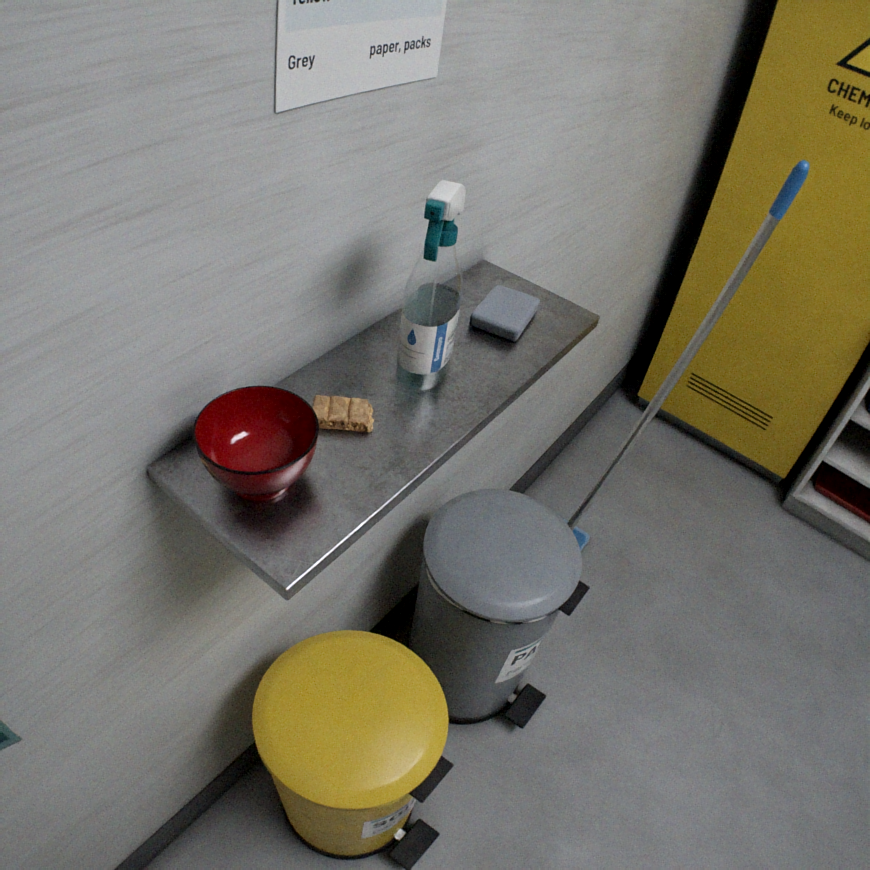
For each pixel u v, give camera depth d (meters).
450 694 1.374
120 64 0.400
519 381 0.809
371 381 0.775
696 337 1.192
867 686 1.613
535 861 1.238
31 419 0.491
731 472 2.230
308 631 1.208
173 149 0.480
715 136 1.917
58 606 0.616
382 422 0.726
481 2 0.682
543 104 0.925
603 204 1.356
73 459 0.551
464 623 1.161
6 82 0.341
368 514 0.630
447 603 1.159
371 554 1.272
